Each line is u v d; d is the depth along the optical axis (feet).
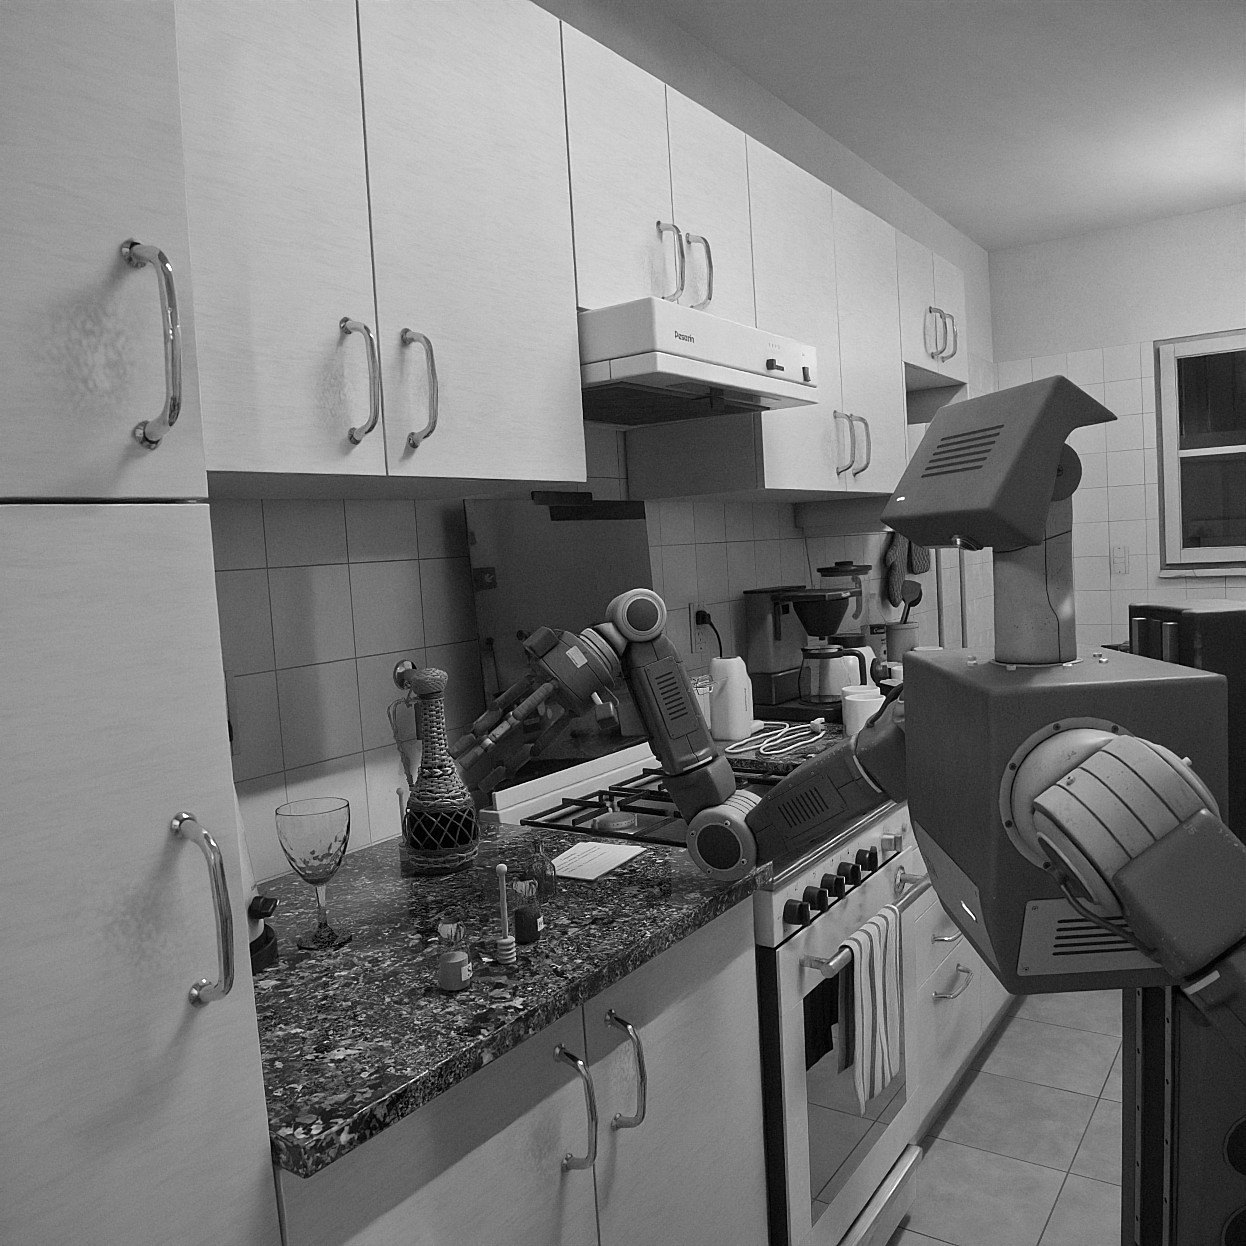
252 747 4.759
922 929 6.657
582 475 5.039
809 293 7.215
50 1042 2.141
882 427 8.340
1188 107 9.873
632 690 4.379
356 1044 3.080
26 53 2.104
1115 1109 7.482
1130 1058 3.299
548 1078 3.513
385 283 4.002
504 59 4.579
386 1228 2.903
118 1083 2.263
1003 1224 6.304
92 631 2.233
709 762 4.307
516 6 4.647
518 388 4.651
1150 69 8.995
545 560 6.529
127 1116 2.278
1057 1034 8.694
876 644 10.353
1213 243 13.251
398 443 4.057
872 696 7.559
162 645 2.370
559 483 5.000
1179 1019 2.948
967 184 11.928
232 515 4.680
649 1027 4.027
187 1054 2.405
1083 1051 8.371
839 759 3.920
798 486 7.034
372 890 4.558
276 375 3.587
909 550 12.013
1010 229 13.829
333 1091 2.803
